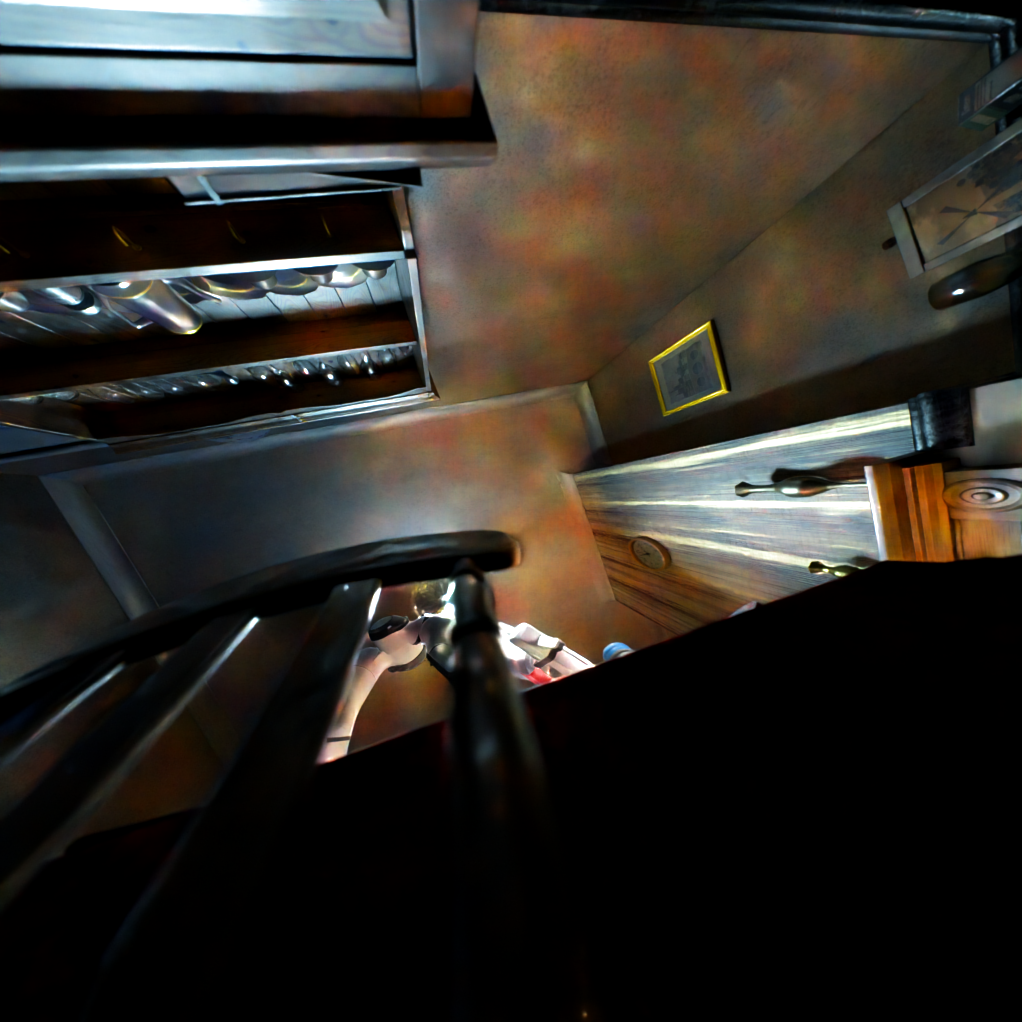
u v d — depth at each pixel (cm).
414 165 23.6
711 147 60.9
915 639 15.7
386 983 8.3
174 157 19.8
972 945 6.9
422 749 16.3
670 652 19.6
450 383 152.7
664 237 83.5
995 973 6.5
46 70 16.2
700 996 7.0
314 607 189.3
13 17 14.5
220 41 16.5
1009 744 10.4
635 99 49.8
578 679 18.9
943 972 6.6
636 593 188.1
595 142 55.0
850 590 21.6
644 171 62.8
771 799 10.5
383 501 191.8
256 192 25.2
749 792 10.9
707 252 94.5
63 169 19.2
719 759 12.2
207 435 109.3
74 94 17.2
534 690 18.8
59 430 87.2
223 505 174.2
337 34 17.2
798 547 86.5
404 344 86.8
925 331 71.0
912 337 73.1
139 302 50.7
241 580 22.0
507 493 207.8
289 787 7.3
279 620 185.9
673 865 9.4
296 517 182.5
